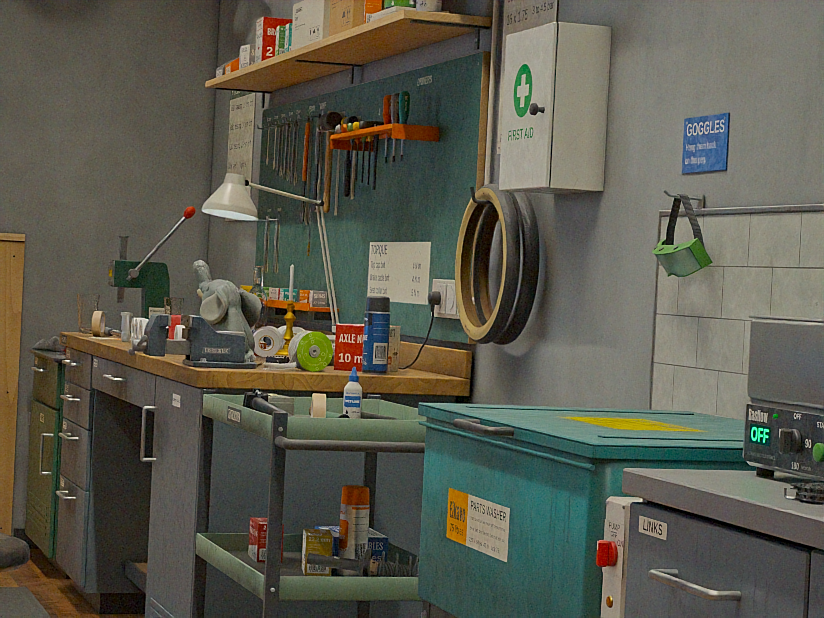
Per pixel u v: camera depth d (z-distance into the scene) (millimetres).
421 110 5782
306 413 5025
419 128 5608
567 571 3049
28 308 8305
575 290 4713
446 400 5342
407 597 4394
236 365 5241
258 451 5196
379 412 5074
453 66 5533
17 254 8277
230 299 5624
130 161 8411
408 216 5854
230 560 4598
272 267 7350
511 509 3281
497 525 3337
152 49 8425
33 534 7948
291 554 4983
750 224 3894
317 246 6779
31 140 8290
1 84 8248
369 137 5965
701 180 4112
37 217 8306
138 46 8408
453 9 5631
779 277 3775
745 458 2866
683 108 4206
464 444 3508
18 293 8283
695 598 2662
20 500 8318
